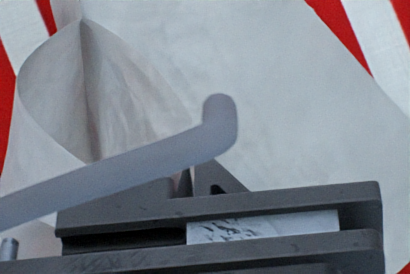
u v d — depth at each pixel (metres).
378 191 0.283
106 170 0.140
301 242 0.273
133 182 0.140
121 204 0.291
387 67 0.637
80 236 0.295
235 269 0.274
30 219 0.149
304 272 0.271
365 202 0.282
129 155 0.139
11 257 0.289
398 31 0.638
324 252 0.270
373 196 0.282
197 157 0.135
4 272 0.278
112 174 0.140
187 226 0.285
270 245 0.274
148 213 0.287
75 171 0.144
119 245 0.294
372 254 0.270
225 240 0.280
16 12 0.631
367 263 0.272
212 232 0.283
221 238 0.281
